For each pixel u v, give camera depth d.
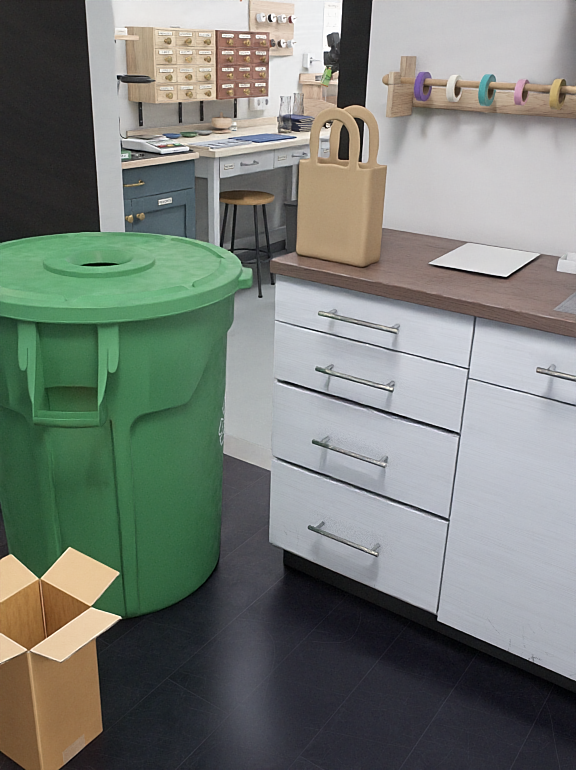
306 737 1.718
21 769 1.626
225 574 2.227
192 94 4.211
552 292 1.681
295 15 5.138
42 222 3.046
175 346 1.775
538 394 1.607
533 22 1.849
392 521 1.919
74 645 1.463
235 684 1.851
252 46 4.566
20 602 1.636
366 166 1.823
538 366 1.589
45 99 2.829
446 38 1.972
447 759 1.678
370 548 1.985
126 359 1.726
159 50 3.985
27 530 1.969
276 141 4.331
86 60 2.663
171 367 1.789
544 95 1.869
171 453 1.900
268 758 1.666
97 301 1.674
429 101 2.028
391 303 1.733
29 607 1.661
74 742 1.646
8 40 2.842
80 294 1.717
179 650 1.948
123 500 1.871
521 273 1.814
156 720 1.749
